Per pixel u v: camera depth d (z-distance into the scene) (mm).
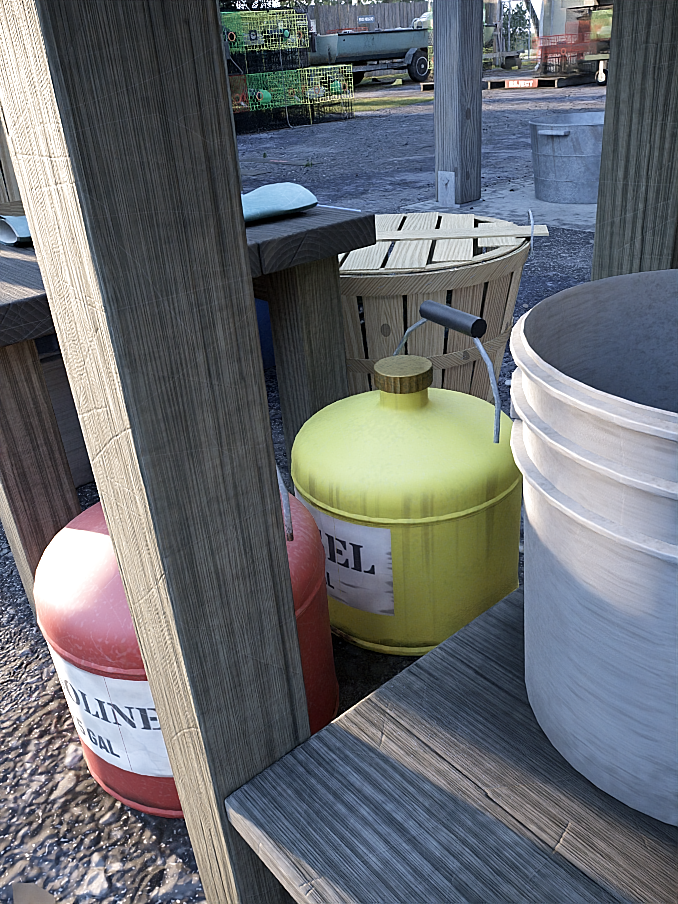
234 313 331
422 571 765
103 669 584
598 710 387
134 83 272
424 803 416
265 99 7141
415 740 454
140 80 273
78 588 607
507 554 815
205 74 288
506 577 829
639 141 559
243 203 893
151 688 454
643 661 349
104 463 365
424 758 442
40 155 288
